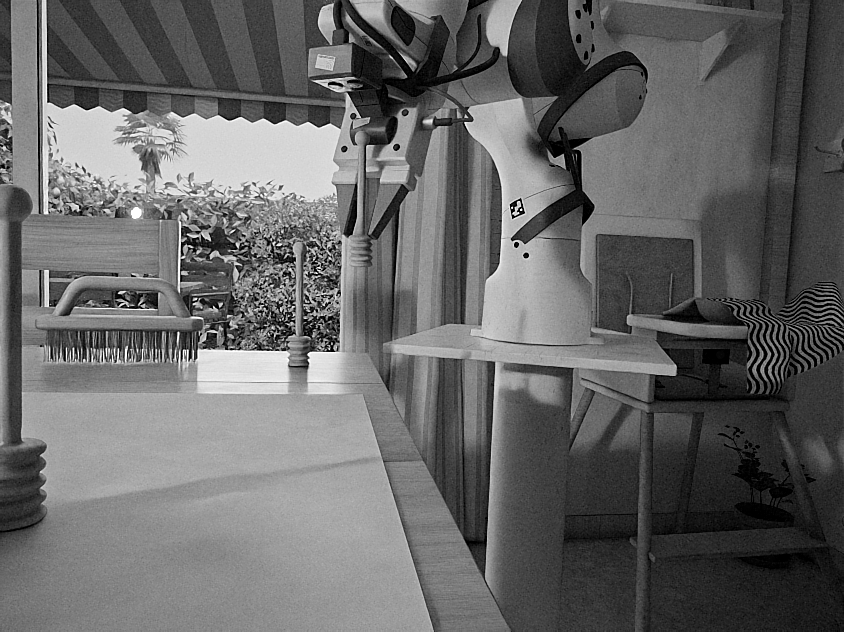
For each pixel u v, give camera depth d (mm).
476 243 1714
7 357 195
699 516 2018
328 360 584
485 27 564
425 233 1581
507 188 832
